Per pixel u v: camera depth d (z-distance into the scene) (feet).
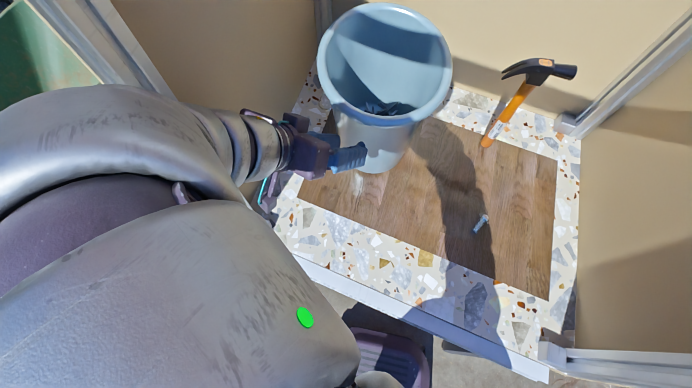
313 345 0.222
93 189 0.258
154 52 1.230
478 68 2.742
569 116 2.738
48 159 0.256
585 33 2.183
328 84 1.886
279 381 0.192
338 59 2.277
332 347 0.238
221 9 1.546
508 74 2.053
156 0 1.174
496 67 2.666
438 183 2.627
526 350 2.164
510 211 2.536
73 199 0.245
